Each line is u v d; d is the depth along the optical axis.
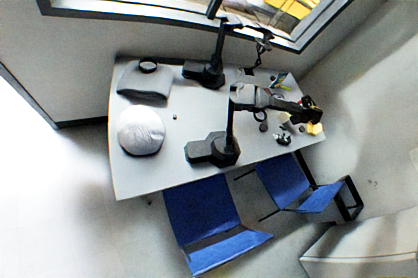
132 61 0.584
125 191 0.413
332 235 1.638
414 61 1.180
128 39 0.547
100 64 0.518
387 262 0.825
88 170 0.624
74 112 0.558
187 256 0.521
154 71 0.653
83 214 0.490
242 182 1.530
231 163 0.803
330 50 1.668
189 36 0.792
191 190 0.823
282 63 1.528
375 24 1.331
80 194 0.523
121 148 0.463
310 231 1.728
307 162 2.095
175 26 0.680
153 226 0.825
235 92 0.517
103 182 0.685
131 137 0.454
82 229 0.446
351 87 1.602
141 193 0.457
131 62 0.579
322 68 1.783
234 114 0.976
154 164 0.547
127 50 0.590
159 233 0.830
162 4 0.584
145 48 0.664
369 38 1.397
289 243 1.489
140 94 0.585
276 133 1.137
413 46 1.158
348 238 1.405
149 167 0.526
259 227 1.396
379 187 1.525
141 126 0.479
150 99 0.641
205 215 0.805
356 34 1.471
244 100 0.496
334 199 1.464
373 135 1.520
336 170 1.835
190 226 0.716
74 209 0.455
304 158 2.119
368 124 1.540
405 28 1.166
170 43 0.751
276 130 1.151
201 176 0.675
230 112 0.548
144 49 0.665
